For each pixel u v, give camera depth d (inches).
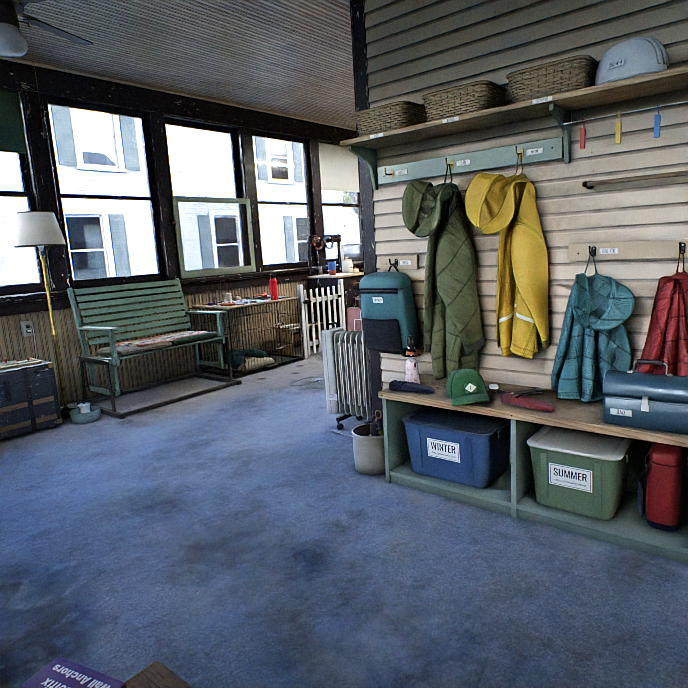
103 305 173.22
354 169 279.70
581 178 87.09
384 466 107.33
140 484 109.49
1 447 136.80
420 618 65.70
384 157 109.52
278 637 63.90
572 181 87.98
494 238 97.91
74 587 76.06
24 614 70.81
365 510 93.34
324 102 223.42
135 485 109.15
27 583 77.67
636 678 55.10
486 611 66.29
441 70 98.85
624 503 85.42
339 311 239.55
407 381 102.55
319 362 216.66
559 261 91.21
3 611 71.68
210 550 83.55
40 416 147.72
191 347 209.96
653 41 72.12
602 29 81.62
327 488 102.74
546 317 91.77
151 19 136.24
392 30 103.46
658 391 71.86
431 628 63.93
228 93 202.83
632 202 82.91
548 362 95.56
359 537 84.81
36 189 163.86
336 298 237.82
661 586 69.05
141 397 178.11
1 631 67.77
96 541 88.21
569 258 89.30
